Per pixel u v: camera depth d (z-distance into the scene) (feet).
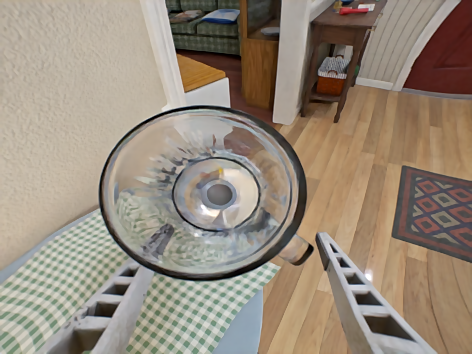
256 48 6.131
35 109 1.287
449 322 3.358
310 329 3.305
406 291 3.576
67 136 1.509
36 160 1.386
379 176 5.229
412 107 7.032
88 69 1.470
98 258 1.263
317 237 0.454
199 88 3.301
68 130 1.501
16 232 1.414
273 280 3.837
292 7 4.615
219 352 0.946
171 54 1.988
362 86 8.014
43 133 1.370
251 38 6.014
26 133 1.288
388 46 6.967
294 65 5.466
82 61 1.418
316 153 5.844
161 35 1.798
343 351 3.123
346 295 0.321
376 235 4.268
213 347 0.957
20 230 1.430
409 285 3.631
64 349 0.283
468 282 3.674
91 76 1.505
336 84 6.159
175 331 1.006
